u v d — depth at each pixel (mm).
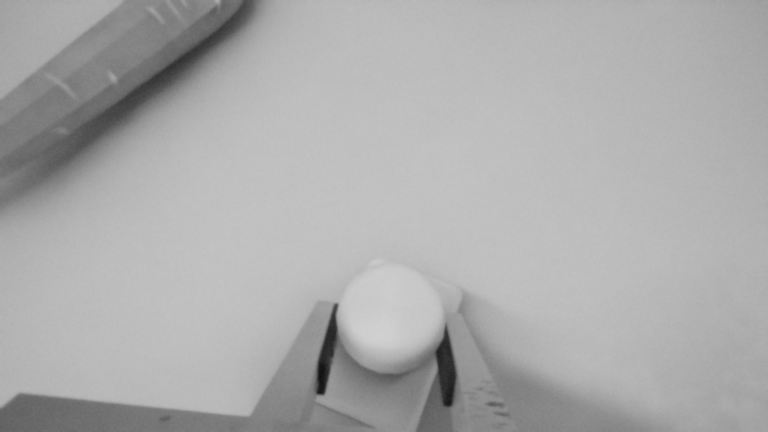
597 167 188
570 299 166
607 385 155
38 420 57
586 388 154
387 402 141
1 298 166
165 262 172
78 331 162
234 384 155
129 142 193
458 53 212
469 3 225
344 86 204
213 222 178
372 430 61
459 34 216
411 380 144
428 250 174
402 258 173
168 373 156
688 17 222
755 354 159
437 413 151
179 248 174
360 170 187
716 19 221
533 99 202
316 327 127
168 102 201
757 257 173
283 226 178
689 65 210
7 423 56
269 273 170
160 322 163
